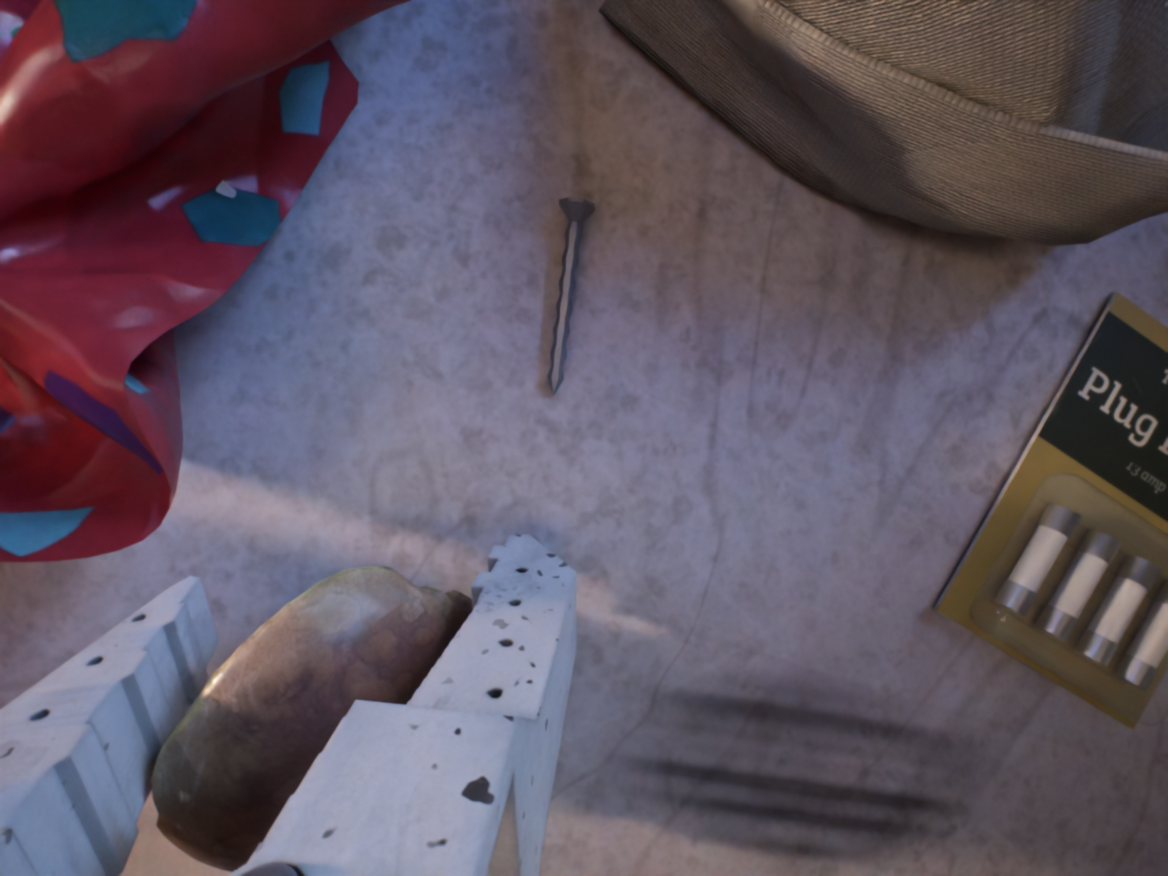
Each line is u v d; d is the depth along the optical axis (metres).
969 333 0.135
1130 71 0.099
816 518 0.133
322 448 0.122
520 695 0.073
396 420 0.124
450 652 0.081
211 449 0.120
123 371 0.071
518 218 0.125
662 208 0.127
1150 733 0.143
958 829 0.139
